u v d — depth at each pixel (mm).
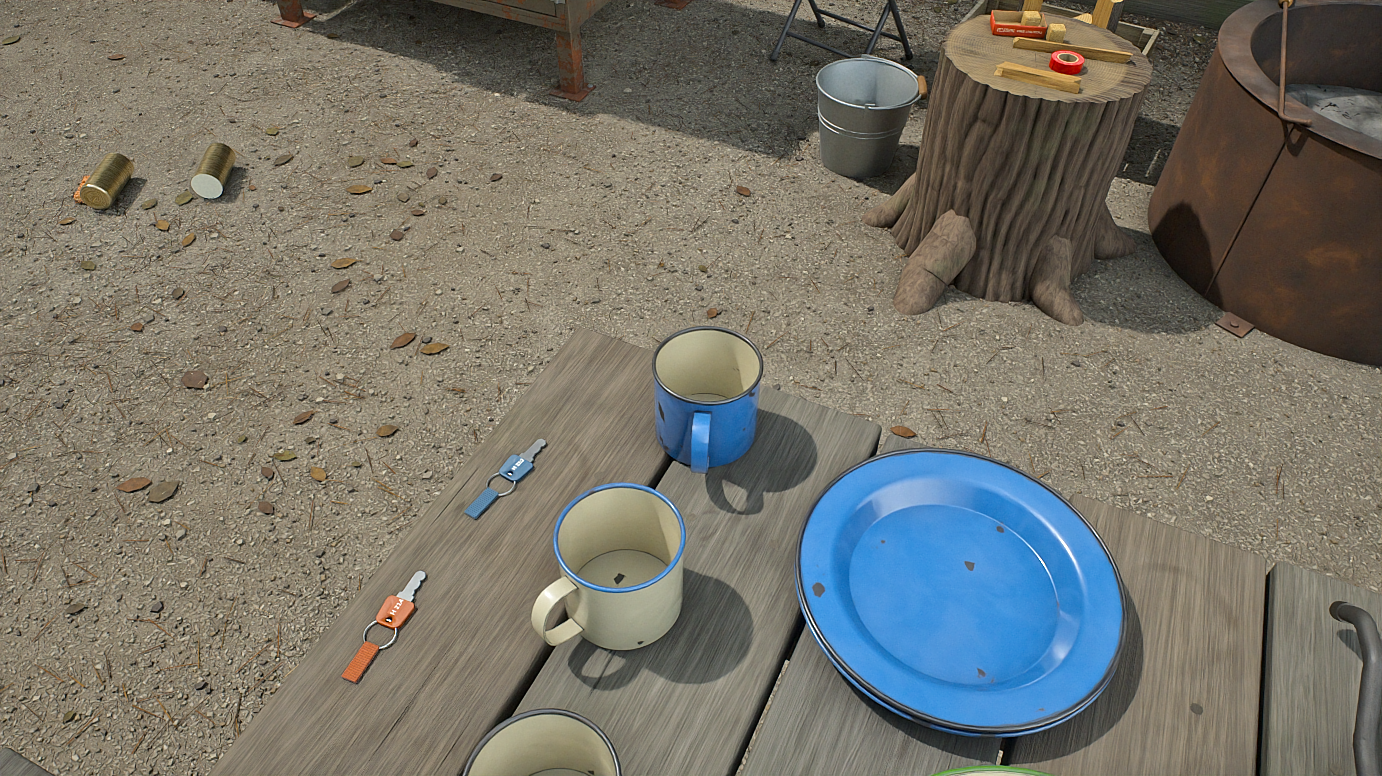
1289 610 693
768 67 2824
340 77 2749
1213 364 1953
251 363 1924
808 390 1888
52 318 2012
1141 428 1824
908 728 627
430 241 2213
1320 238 1846
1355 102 2238
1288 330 1987
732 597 695
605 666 655
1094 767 610
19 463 1735
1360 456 1783
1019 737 624
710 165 2451
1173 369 1942
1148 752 617
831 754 614
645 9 3090
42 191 2336
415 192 2351
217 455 1747
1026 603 682
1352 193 1766
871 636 660
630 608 623
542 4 2506
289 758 608
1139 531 740
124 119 2577
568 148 2500
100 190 2241
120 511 1662
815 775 604
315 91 2694
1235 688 649
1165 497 1710
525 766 589
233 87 2705
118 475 1716
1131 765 611
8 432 1787
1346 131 1760
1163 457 1776
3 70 2759
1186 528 1663
